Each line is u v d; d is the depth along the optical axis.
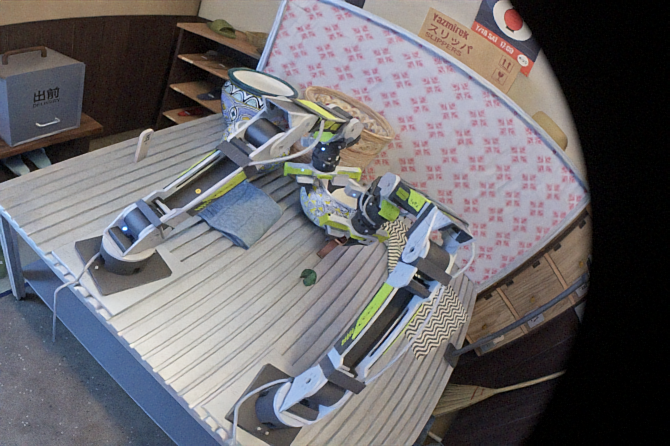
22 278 1.261
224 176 0.554
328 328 0.603
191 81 1.788
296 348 0.579
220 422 0.484
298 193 0.874
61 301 1.178
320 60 0.828
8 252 1.064
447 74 0.491
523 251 0.449
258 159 0.500
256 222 0.755
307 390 0.388
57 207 0.809
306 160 0.836
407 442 0.396
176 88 1.716
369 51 0.667
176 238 0.757
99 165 0.923
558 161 0.259
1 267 1.510
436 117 0.597
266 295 0.661
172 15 1.532
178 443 0.854
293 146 0.864
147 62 1.775
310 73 0.889
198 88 1.733
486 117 0.445
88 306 0.673
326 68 0.829
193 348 0.590
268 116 0.506
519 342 0.611
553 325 0.424
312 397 0.381
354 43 0.691
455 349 0.512
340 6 0.639
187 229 0.790
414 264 0.316
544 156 0.304
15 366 1.235
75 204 0.825
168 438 1.047
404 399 0.467
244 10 1.332
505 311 0.559
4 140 1.457
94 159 0.927
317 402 0.382
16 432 1.065
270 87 0.977
